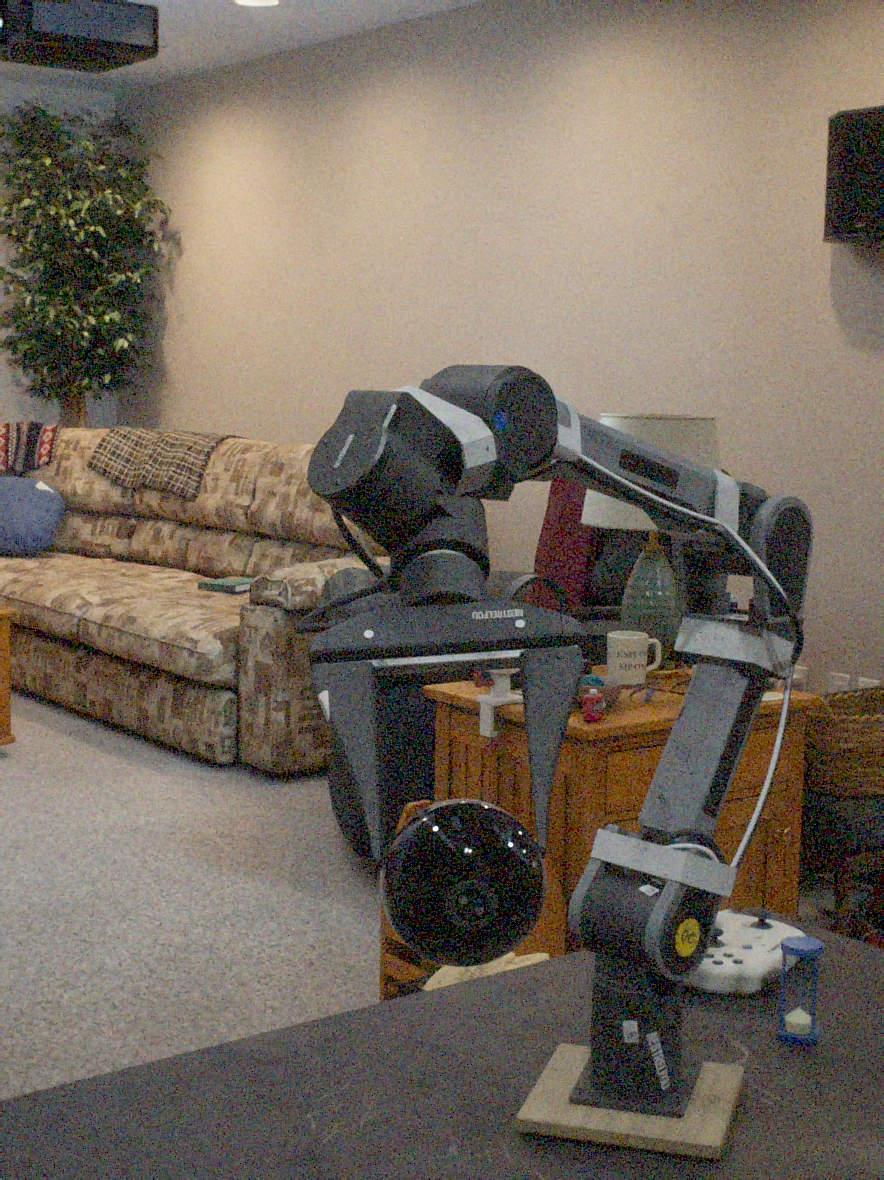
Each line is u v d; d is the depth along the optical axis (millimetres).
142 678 5694
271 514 6156
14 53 5575
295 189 6886
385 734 3907
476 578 1012
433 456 1017
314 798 5029
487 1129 1207
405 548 1018
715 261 5107
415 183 6253
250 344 7229
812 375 4840
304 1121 1215
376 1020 1405
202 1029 3268
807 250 4828
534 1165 1154
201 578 6449
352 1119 1219
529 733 950
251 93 7106
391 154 6359
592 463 1095
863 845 3684
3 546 7030
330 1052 1338
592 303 5542
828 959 1572
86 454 7172
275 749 5169
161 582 6377
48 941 3747
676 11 5173
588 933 1225
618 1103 1207
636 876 1222
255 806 4926
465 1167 1149
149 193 7598
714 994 1478
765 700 3415
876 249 4639
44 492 7090
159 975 3552
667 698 3423
